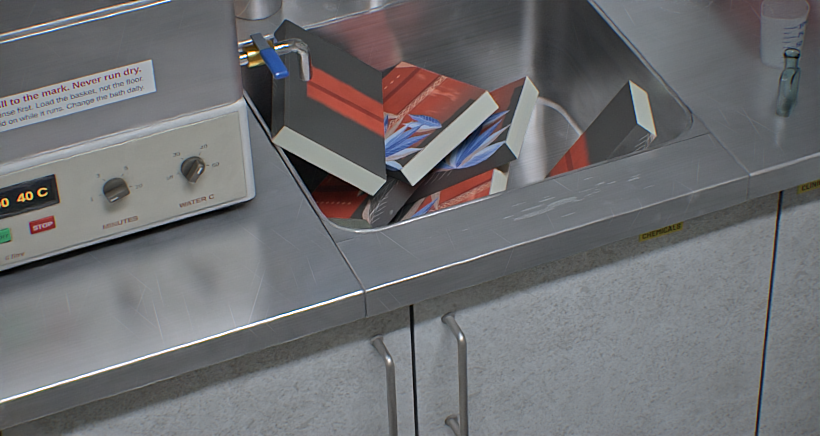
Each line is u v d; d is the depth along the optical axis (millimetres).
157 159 2251
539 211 2334
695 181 2365
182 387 2260
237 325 2211
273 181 2389
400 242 2303
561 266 2377
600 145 2469
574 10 2682
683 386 2587
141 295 2252
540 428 2530
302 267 2277
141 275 2276
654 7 2621
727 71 2516
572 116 2762
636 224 2347
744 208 2438
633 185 2363
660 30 2584
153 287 2260
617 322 2470
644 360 2530
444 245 2296
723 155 2398
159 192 2278
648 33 2580
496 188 2507
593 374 2509
